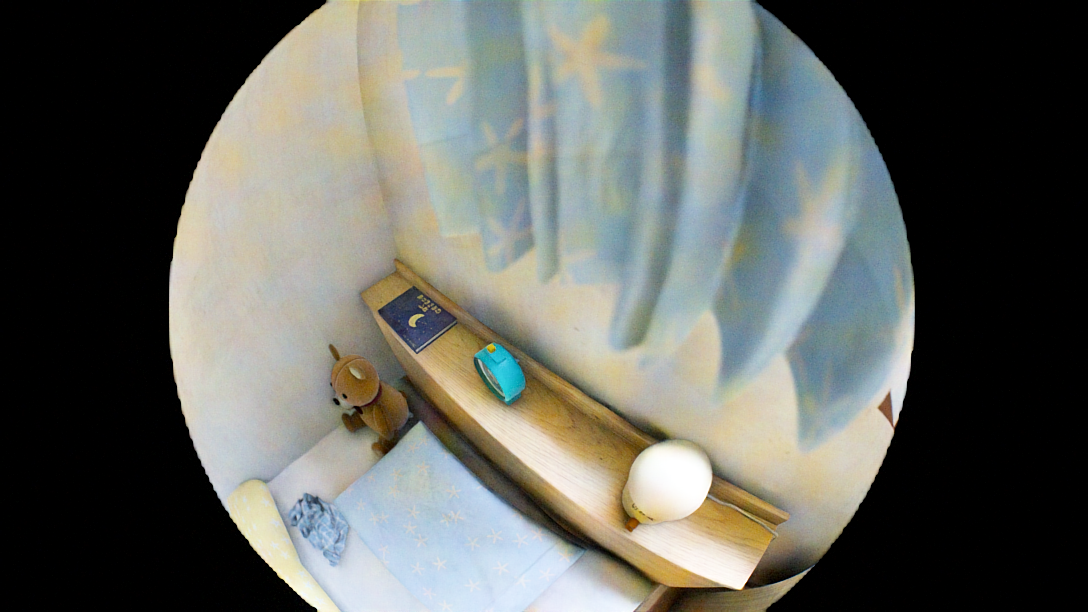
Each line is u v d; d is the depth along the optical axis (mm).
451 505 505
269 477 588
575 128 130
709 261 125
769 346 97
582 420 458
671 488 257
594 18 89
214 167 238
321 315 652
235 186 328
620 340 161
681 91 82
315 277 601
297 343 615
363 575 416
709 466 277
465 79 127
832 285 105
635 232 118
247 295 454
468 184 235
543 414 469
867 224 69
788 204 81
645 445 396
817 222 62
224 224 339
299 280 567
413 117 186
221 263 363
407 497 512
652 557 345
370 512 472
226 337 419
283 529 391
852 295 87
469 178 232
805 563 245
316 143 457
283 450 637
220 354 407
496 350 444
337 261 636
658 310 125
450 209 248
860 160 58
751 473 307
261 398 546
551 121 135
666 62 69
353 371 555
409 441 626
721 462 342
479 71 130
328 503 536
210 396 374
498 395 482
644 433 398
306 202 506
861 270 78
